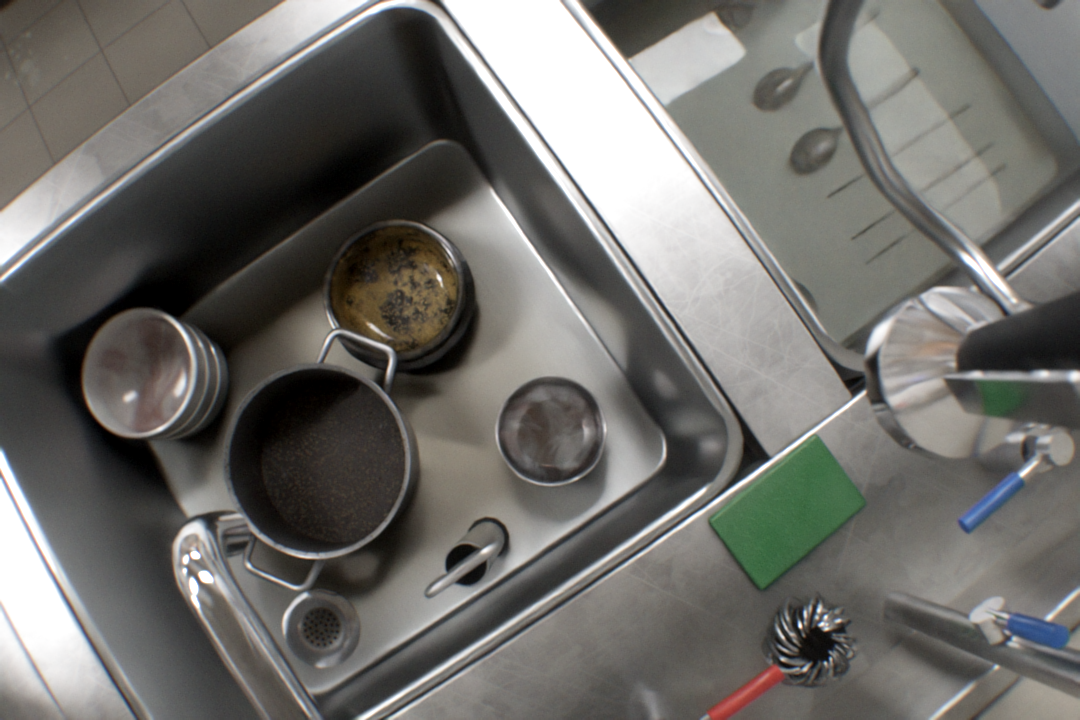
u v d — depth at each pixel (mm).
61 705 552
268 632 306
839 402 574
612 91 600
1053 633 331
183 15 1516
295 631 828
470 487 844
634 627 558
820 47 263
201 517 325
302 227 873
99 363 762
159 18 1517
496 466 846
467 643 567
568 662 555
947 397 275
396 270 860
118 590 624
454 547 626
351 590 833
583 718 551
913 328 289
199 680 655
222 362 816
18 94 1504
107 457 747
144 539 721
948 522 563
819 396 574
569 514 841
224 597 299
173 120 601
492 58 603
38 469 612
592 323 843
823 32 254
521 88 600
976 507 483
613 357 853
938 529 563
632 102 599
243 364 859
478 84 617
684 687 553
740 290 583
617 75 601
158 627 648
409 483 785
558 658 556
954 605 546
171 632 663
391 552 837
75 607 560
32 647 557
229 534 334
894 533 563
